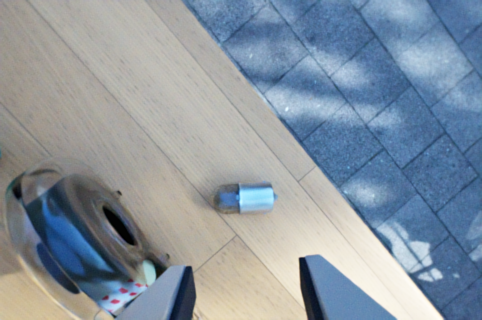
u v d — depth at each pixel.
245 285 0.207
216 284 0.205
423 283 1.127
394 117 1.054
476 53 1.050
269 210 0.189
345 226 0.207
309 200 0.203
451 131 1.073
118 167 0.193
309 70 1.019
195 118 0.193
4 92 0.184
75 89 0.186
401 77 1.040
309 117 1.035
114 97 0.188
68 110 0.187
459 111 1.067
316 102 1.031
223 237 0.202
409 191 1.085
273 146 0.198
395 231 1.098
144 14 0.185
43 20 0.181
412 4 1.018
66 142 0.189
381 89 1.042
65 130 0.189
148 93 0.189
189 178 0.197
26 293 0.197
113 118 0.190
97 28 0.184
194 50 0.189
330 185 0.204
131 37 0.185
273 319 0.210
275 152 0.198
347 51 1.020
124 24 0.184
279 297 0.209
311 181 0.202
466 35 1.041
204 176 0.197
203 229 0.201
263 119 0.196
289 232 0.205
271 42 1.002
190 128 0.193
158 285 0.105
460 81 1.057
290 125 1.034
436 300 1.137
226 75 0.191
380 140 1.059
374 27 1.018
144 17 0.185
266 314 0.210
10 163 0.188
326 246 0.207
